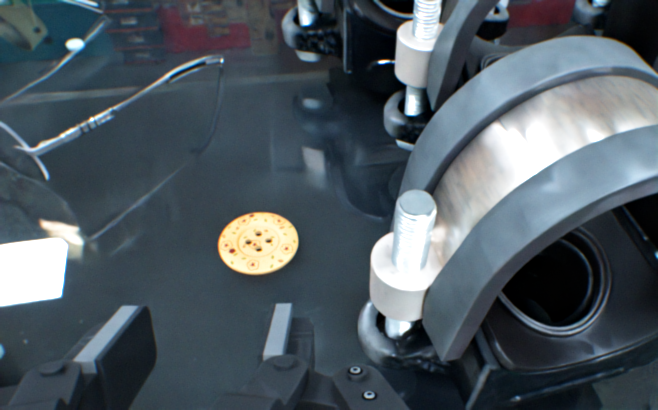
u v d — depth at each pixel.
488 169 0.152
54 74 0.350
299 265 0.277
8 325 0.248
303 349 0.151
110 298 0.259
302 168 0.316
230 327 0.255
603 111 0.145
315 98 0.353
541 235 0.133
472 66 0.265
